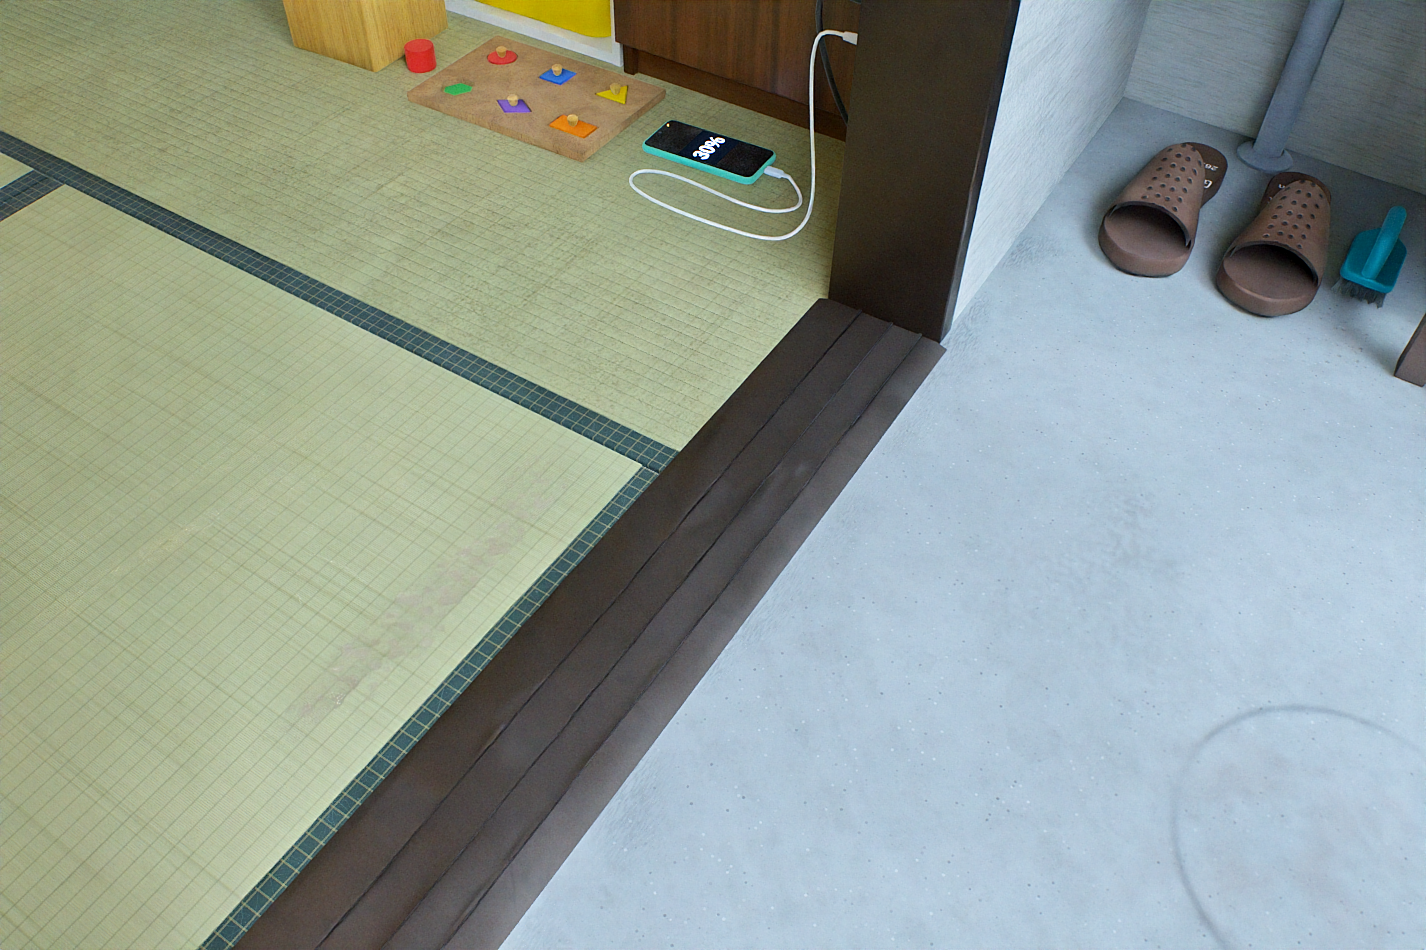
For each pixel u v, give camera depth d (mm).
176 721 828
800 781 808
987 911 746
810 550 949
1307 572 942
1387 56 1261
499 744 818
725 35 1333
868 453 1024
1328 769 819
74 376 1075
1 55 1502
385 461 1007
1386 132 1314
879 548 952
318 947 717
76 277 1177
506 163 1329
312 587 913
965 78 927
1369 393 1093
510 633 888
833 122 1363
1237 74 1368
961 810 795
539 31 1525
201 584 913
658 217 1261
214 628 885
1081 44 1141
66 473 991
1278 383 1099
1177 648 889
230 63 1485
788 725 838
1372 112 1308
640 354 1108
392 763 811
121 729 823
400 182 1300
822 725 839
